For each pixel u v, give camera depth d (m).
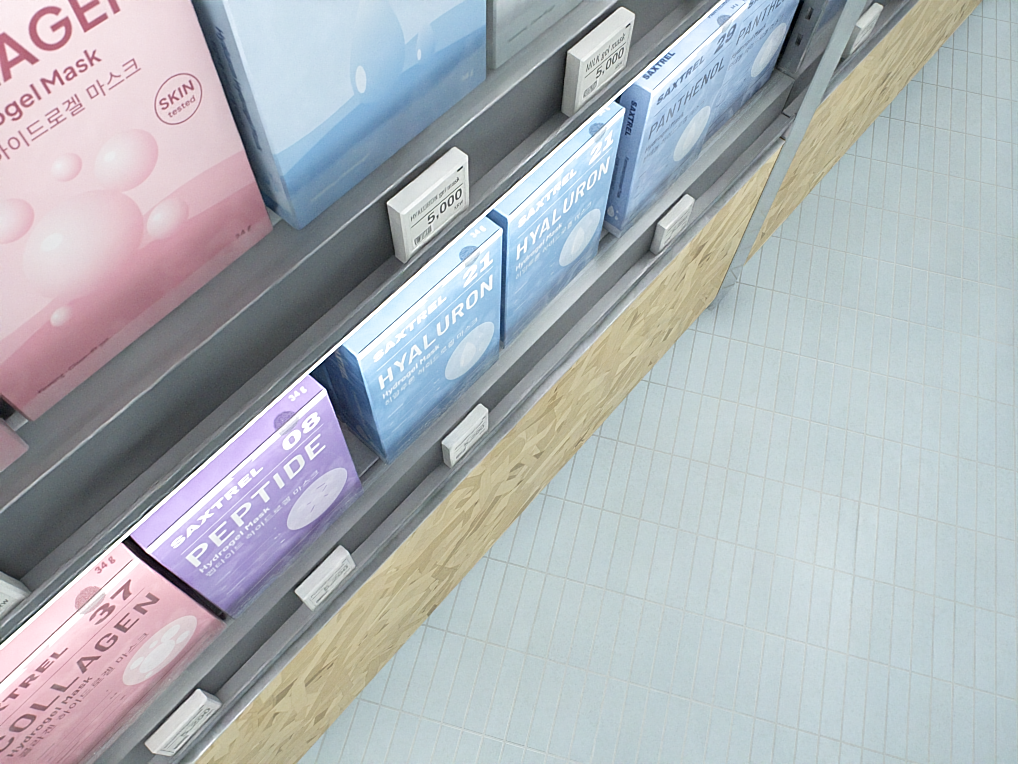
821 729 0.990
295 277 0.374
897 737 0.988
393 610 0.832
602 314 0.770
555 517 1.099
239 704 0.647
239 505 0.496
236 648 0.600
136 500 0.359
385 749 0.969
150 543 0.448
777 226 1.245
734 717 0.994
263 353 0.392
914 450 1.155
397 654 1.017
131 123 0.282
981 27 1.541
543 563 1.071
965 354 1.226
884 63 1.113
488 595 1.051
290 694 0.725
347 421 0.650
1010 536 1.103
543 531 1.090
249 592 0.591
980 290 1.278
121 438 0.347
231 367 0.378
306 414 0.491
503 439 0.762
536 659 1.018
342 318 0.403
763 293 1.266
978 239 1.321
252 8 0.281
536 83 0.438
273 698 0.692
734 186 0.890
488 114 0.419
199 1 0.283
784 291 1.268
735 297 1.261
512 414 0.734
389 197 0.394
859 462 1.145
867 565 1.080
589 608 1.047
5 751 0.455
